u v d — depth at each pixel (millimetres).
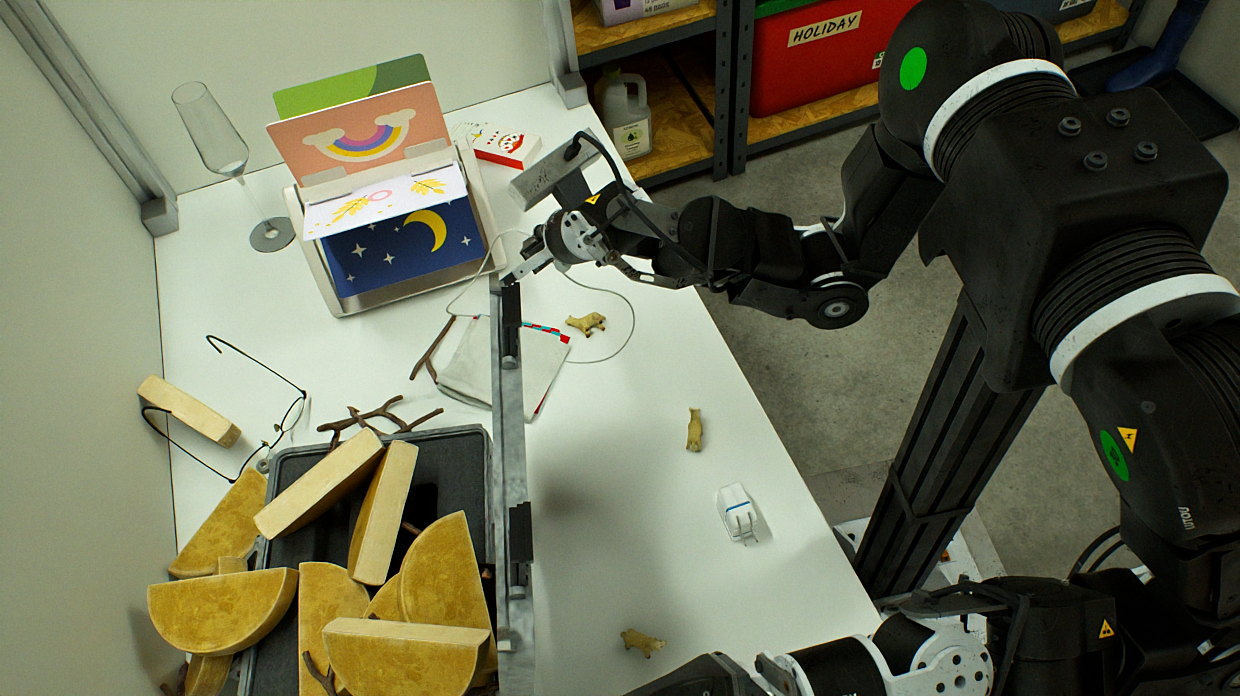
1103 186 470
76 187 1028
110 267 1046
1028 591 551
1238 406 412
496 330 681
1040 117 505
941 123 580
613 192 715
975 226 548
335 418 1037
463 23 1240
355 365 1080
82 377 876
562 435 999
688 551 907
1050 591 548
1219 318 472
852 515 1182
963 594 573
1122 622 544
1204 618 528
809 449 1771
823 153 2262
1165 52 2194
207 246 1219
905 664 516
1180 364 429
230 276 1183
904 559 955
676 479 956
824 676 499
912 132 623
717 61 1926
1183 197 470
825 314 777
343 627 692
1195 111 2243
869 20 2063
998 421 694
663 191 2226
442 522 740
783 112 2217
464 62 1290
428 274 1148
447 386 1017
